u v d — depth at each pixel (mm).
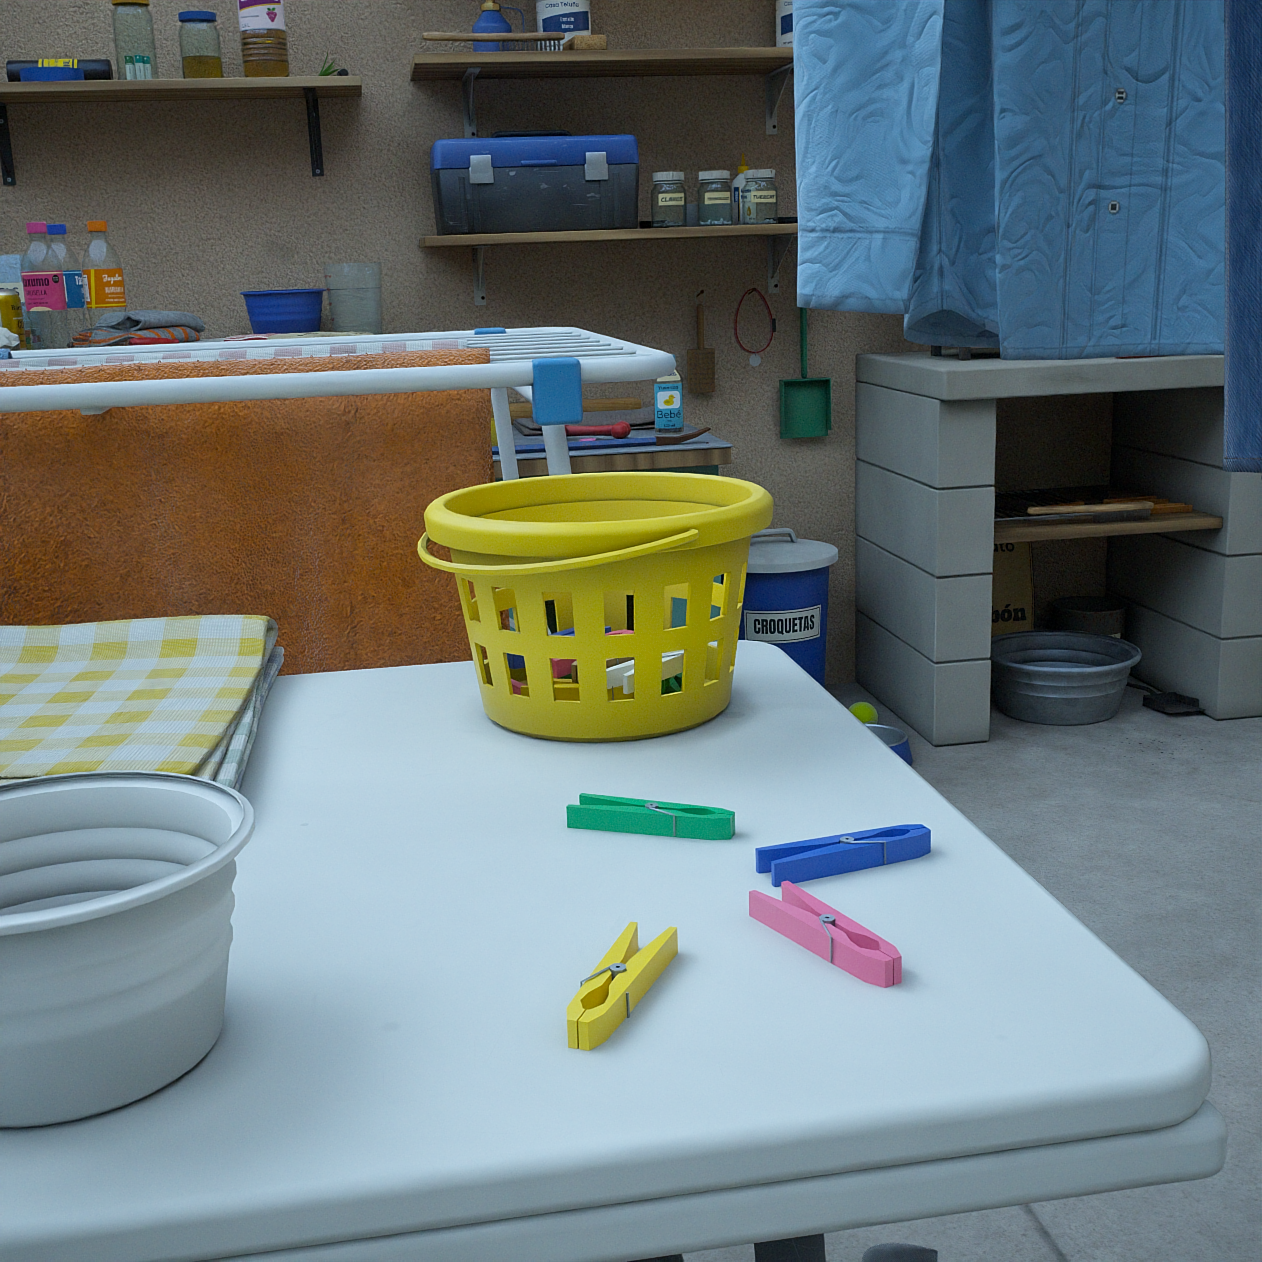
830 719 808
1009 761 2947
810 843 613
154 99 2955
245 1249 413
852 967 521
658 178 2956
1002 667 3179
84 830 530
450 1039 489
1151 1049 467
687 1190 433
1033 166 1239
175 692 818
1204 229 1288
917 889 589
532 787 720
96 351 1450
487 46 2947
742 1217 439
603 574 744
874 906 576
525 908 586
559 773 738
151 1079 456
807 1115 439
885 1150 440
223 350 1361
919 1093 447
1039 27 1215
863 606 3420
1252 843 2505
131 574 1032
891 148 1246
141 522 1022
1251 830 2560
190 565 1029
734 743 774
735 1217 439
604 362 1003
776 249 3227
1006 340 1255
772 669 909
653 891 597
